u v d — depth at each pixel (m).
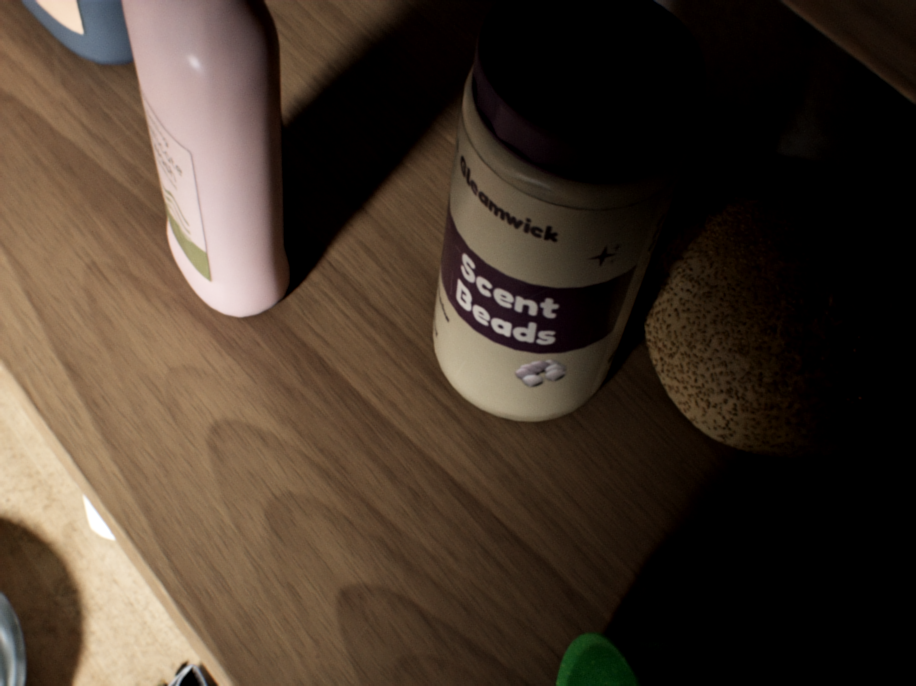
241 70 0.384
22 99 0.554
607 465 0.480
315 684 0.414
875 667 0.444
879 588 0.464
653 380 0.507
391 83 0.592
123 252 0.510
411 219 0.542
